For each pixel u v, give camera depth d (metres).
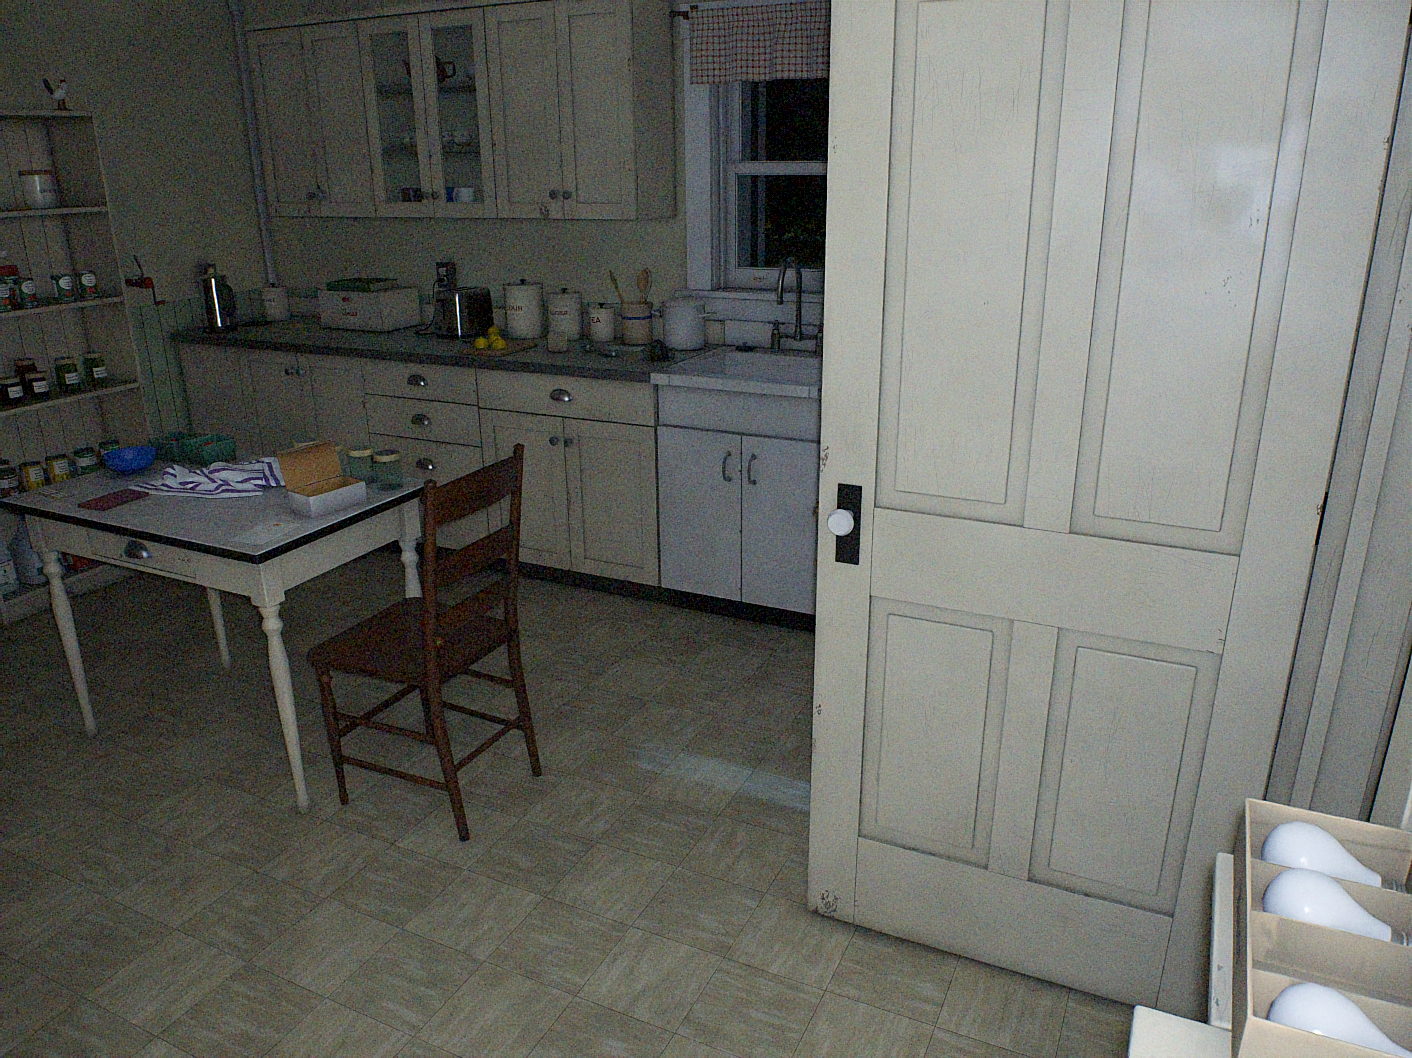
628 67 3.560
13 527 4.017
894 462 1.904
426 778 2.572
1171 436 1.676
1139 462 1.710
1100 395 1.710
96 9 4.021
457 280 4.546
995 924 2.105
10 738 3.024
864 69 1.700
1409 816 0.807
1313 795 1.786
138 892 2.375
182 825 2.623
